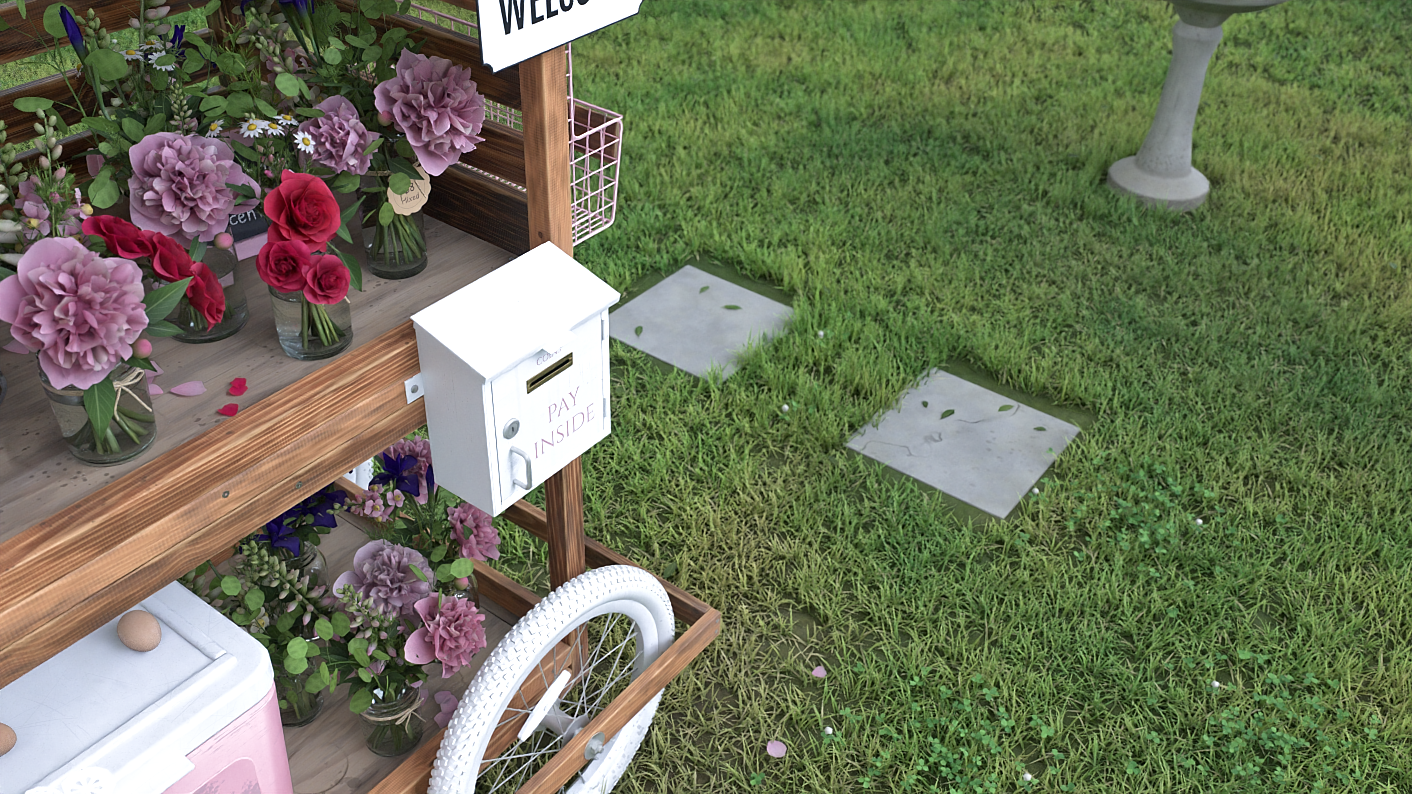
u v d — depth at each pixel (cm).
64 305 104.8
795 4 516.4
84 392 112.1
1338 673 232.9
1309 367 315.9
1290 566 255.9
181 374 135.5
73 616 114.9
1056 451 284.8
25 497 118.9
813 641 236.8
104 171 122.0
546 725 187.5
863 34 492.7
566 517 176.0
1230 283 346.1
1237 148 413.3
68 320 104.4
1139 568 251.1
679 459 278.7
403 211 146.4
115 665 145.6
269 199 126.6
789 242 357.3
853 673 230.8
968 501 269.9
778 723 218.1
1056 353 317.5
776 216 365.8
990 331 322.3
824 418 285.1
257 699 146.4
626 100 429.1
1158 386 299.7
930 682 227.9
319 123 131.8
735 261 348.9
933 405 297.3
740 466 273.1
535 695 189.7
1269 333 326.0
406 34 143.8
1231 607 247.7
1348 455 285.4
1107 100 441.6
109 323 106.0
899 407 296.3
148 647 145.5
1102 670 230.1
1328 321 334.0
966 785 206.7
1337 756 219.2
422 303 148.4
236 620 168.7
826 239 356.3
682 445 280.9
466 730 165.0
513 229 156.3
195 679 143.4
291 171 131.4
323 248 131.2
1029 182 394.0
